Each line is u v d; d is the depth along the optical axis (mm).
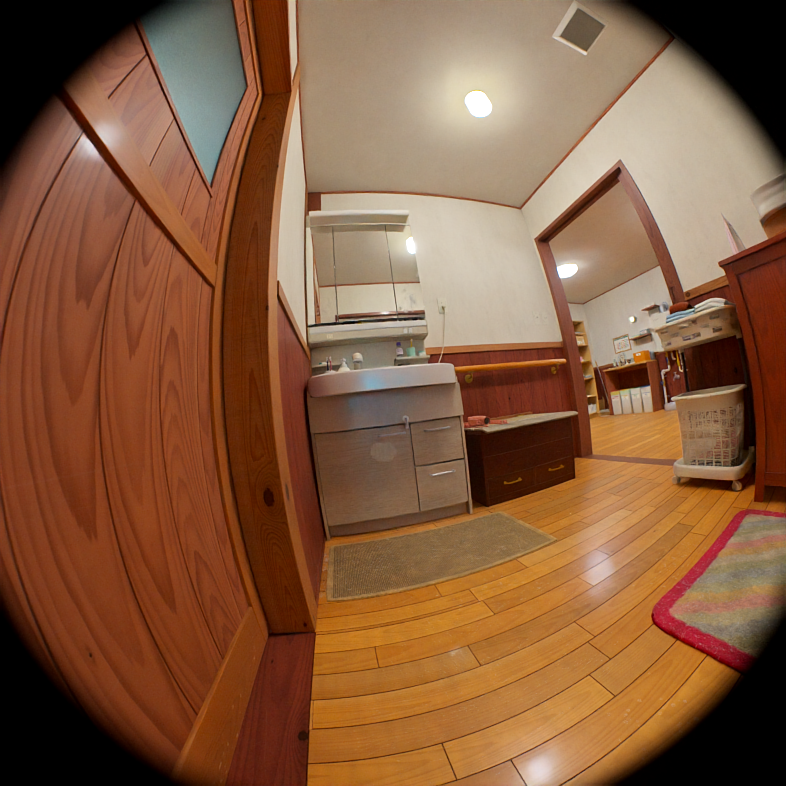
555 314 2169
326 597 727
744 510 461
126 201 228
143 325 313
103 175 169
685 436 888
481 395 1949
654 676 204
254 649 419
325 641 524
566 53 696
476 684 348
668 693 158
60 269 144
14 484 89
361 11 569
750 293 478
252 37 426
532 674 336
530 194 2085
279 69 622
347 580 833
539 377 2063
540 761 149
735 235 504
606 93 881
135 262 278
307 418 1300
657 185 951
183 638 241
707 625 225
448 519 1331
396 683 380
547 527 1000
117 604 160
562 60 750
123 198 220
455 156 1675
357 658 463
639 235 2513
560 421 1551
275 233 723
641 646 284
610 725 161
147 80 163
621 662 273
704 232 781
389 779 162
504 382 1997
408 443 1339
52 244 126
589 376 4600
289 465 743
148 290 320
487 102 1081
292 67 712
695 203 768
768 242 348
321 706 315
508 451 1461
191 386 466
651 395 3455
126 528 223
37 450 120
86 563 143
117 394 252
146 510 273
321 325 1699
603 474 1451
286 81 689
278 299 791
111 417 237
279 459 622
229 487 562
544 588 616
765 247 367
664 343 994
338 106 1163
